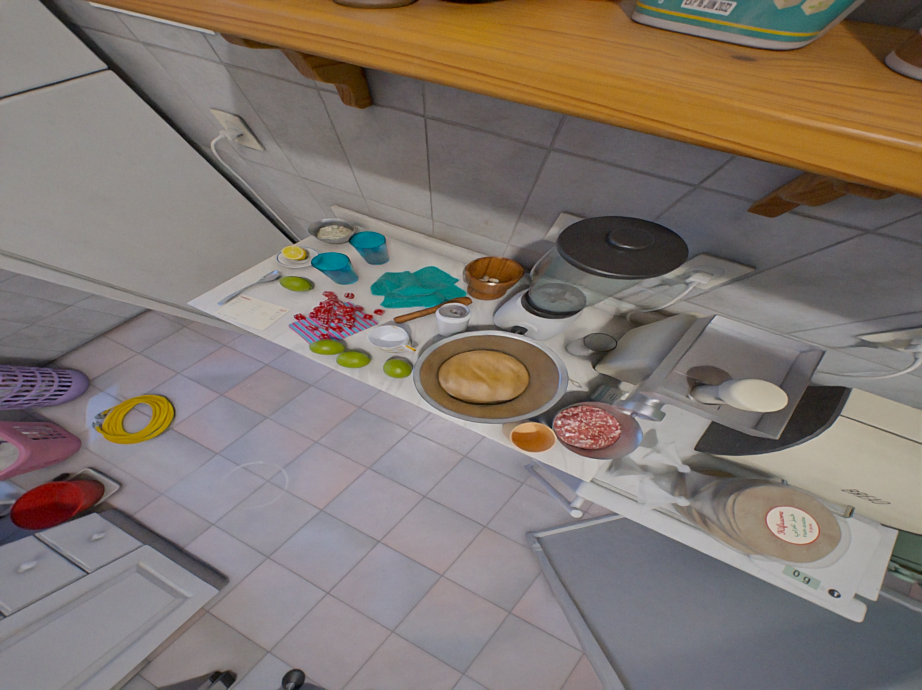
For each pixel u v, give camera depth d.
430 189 0.538
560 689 0.978
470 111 0.360
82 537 0.993
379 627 1.039
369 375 0.603
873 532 0.501
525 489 1.245
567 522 1.193
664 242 0.323
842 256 0.344
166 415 1.336
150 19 0.425
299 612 1.054
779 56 0.162
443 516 1.196
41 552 0.897
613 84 0.153
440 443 1.324
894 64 0.155
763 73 0.153
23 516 1.103
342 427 1.348
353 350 0.628
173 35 0.436
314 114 0.474
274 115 0.517
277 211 0.978
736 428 0.345
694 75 0.150
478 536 1.167
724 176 0.313
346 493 1.227
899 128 0.131
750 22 0.157
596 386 0.600
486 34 0.169
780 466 0.480
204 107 0.580
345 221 0.740
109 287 0.816
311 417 1.367
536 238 0.547
